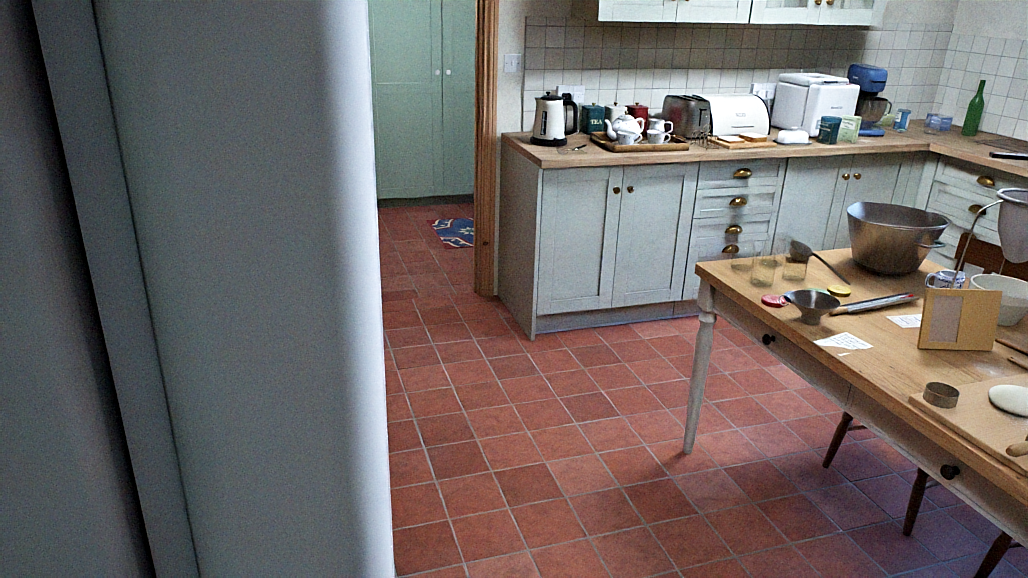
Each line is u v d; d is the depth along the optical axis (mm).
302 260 159
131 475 185
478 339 3600
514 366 3363
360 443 183
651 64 3850
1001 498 1528
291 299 162
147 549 194
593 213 3445
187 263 152
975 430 1577
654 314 3858
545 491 2551
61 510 164
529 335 3613
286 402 171
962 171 3739
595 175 3362
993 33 4116
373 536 196
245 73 141
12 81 132
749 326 2318
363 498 190
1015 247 2045
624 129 3505
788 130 3696
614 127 3529
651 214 3545
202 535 181
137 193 147
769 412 3073
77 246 158
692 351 3558
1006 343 1993
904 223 2573
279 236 155
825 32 4097
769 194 3715
